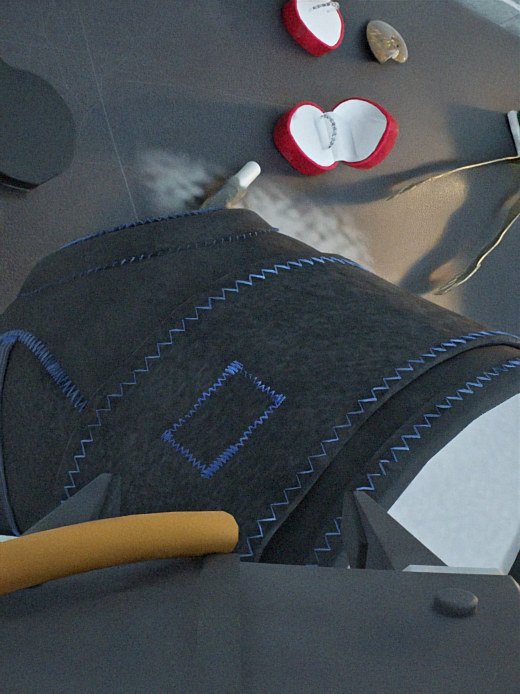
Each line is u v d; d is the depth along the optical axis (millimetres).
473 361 300
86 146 568
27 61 556
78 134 567
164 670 124
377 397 281
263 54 682
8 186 526
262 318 309
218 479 279
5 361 341
